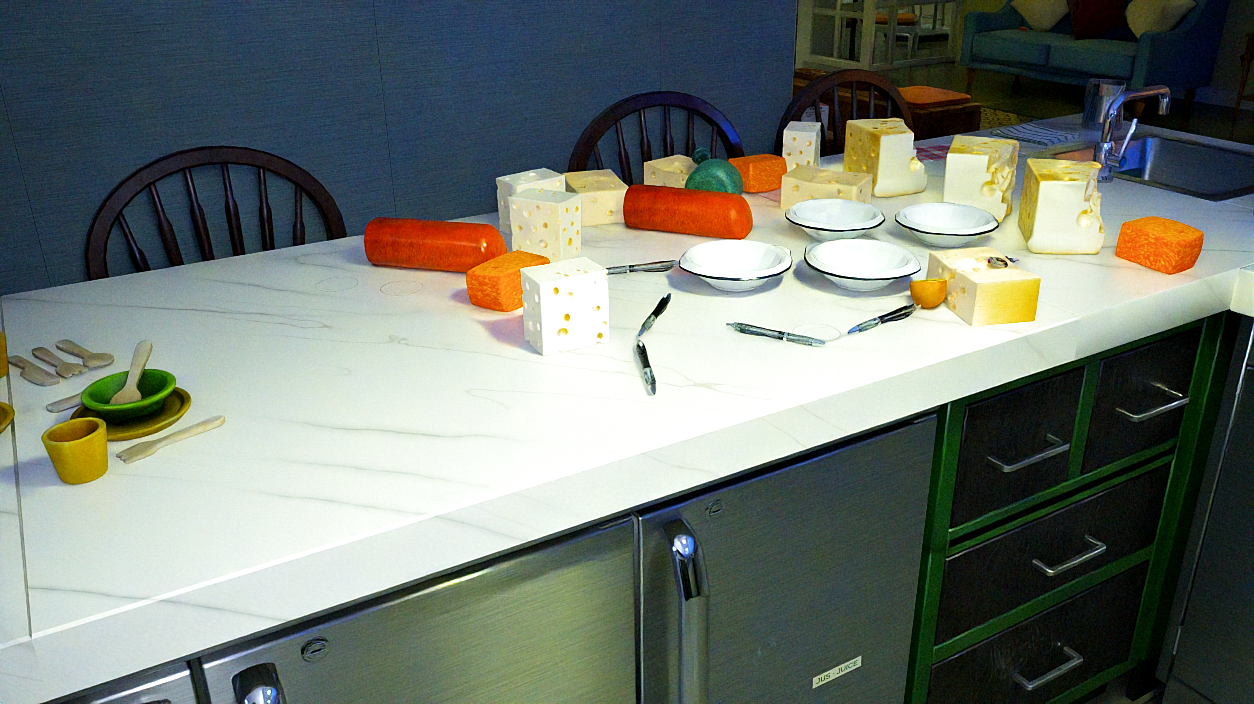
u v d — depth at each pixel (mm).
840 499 1365
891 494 1416
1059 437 1549
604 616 1218
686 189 1806
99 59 2545
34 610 882
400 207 3069
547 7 3089
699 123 3507
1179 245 1572
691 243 1767
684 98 2444
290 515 1011
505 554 1132
